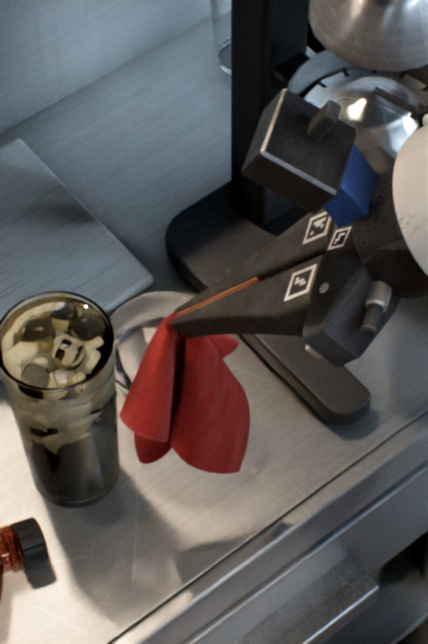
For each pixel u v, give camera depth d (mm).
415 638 1702
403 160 713
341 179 724
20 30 1200
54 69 1257
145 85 1297
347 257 761
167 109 1281
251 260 848
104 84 1298
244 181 1154
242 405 969
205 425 929
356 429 1106
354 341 752
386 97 736
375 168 790
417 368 1135
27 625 1023
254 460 1092
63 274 1172
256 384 1128
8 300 1158
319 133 720
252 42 1029
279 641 1123
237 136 1123
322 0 905
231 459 972
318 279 770
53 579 1042
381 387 1126
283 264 819
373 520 1145
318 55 1010
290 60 1044
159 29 1312
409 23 882
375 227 735
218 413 932
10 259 1180
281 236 836
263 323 812
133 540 1058
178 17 1318
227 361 1140
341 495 1078
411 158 709
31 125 1272
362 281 746
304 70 1008
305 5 1015
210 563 1047
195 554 1051
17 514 1070
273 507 1071
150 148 1257
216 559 1049
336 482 1082
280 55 1035
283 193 729
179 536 1059
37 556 1026
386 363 1137
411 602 1575
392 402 1118
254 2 998
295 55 1047
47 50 1236
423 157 702
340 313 745
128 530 1062
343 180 728
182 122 1273
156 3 1286
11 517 1068
